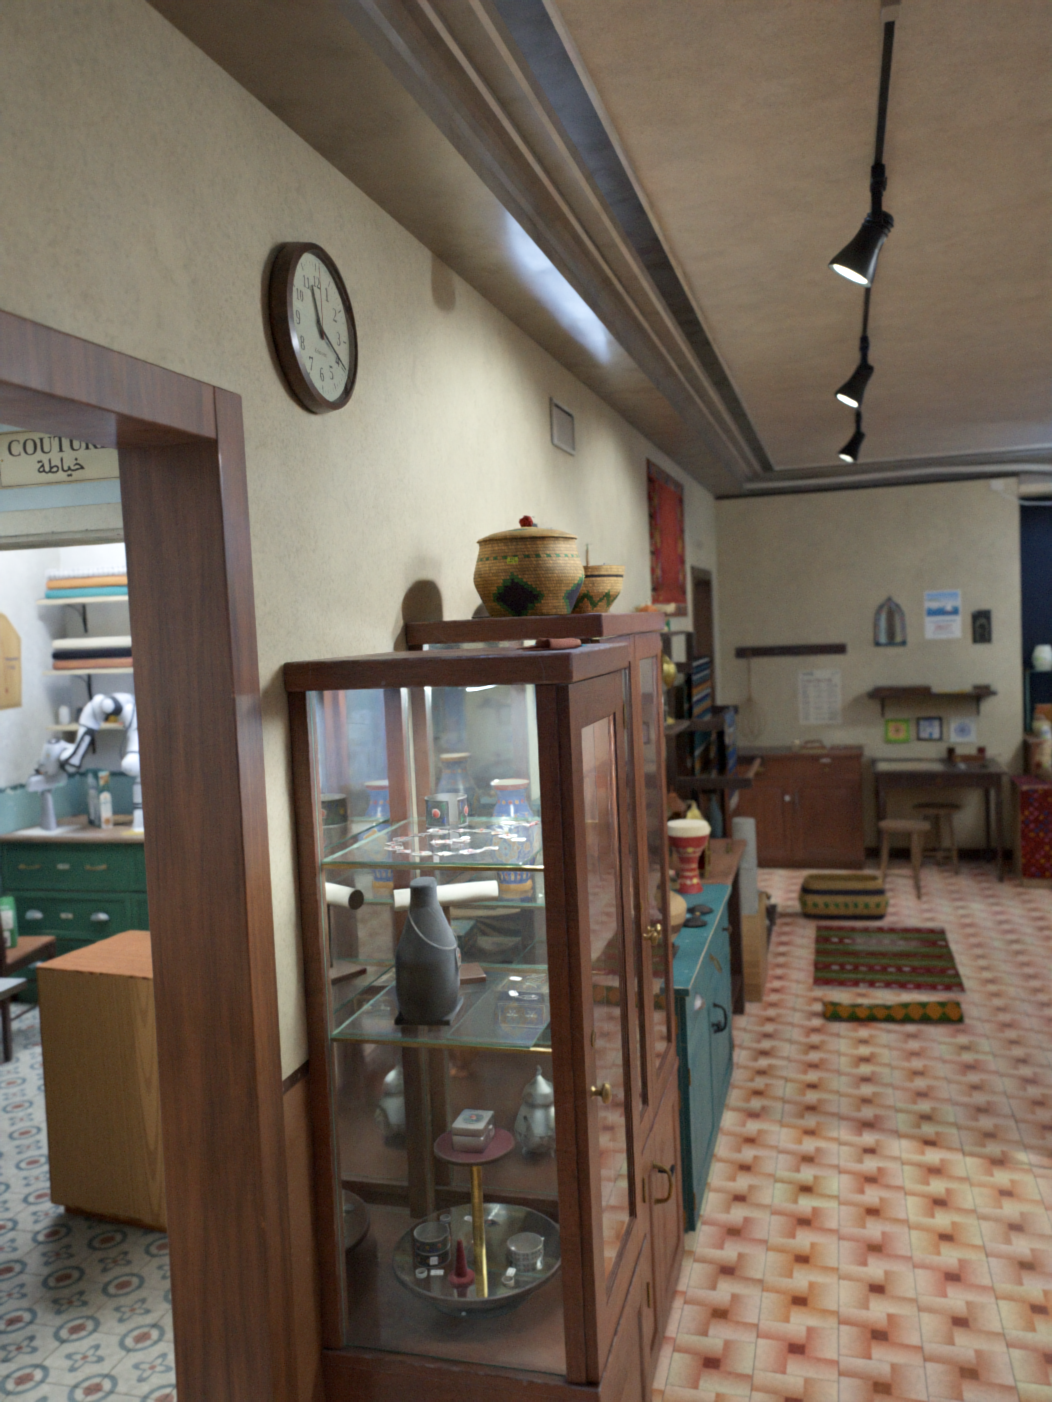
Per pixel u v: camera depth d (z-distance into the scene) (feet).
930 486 26.230
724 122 7.857
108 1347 9.816
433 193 7.473
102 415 4.783
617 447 15.648
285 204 6.351
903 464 26.294
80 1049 11.741
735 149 8.317
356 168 7.022
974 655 26.232
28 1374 9.535
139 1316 10.228
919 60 7.133
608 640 7.840
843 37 6.796
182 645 5.642
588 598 9.167
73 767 18.879
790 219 9.847
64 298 4.517
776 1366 9.156
